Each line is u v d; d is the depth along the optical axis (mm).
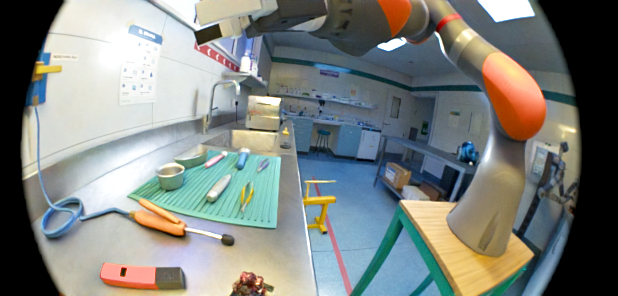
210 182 410
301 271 208
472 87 2109
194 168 476
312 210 1876
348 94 4253
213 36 150
